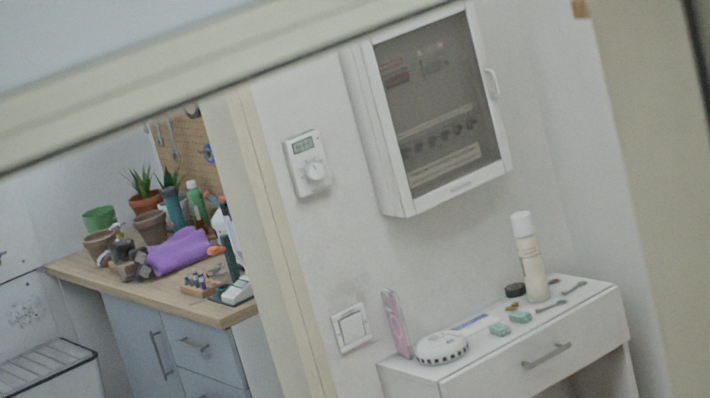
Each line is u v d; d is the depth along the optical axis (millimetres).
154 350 4502
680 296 1174
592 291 3391
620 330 3402
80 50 780
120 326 4761
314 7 846
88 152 5202
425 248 3378
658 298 1196
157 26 803
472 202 3441
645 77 1119
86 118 775
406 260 3351
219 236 4264
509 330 3281
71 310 5163
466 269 3446
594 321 3355
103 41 787
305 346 3217
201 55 809
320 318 3238
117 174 5269
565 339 3311
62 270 4994
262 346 4191
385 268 3322
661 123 1122
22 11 760
